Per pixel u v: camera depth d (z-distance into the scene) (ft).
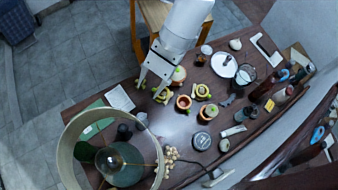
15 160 3.701
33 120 4.152
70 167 1.443
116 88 2.544
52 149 3.991
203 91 2.575
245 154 2.016
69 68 5.393
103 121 2.360
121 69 5.555
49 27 5.850
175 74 2.417
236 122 2.574
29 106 4.829
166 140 2.398
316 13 3.732
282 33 5.230
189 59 2.832
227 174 1.602
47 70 5.289
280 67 3.008
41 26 5.841
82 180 3.854
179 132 2.450
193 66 2.799
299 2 4.079
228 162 2.197
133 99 2.534
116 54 5.709
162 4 3.243
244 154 2.050
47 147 3.986
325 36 3.786
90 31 5.919
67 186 1.073
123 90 2.546
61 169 1.132
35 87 5.054
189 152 2.374
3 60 4.593
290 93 2.429
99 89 5.276
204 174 2.373
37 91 5.021
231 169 1.662
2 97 4.203
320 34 3.921
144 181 2.192
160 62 1.564
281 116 2.704
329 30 3.575
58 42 5.667
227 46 3.002
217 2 7.007
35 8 5.390
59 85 5.175
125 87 2.579
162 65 1.570
